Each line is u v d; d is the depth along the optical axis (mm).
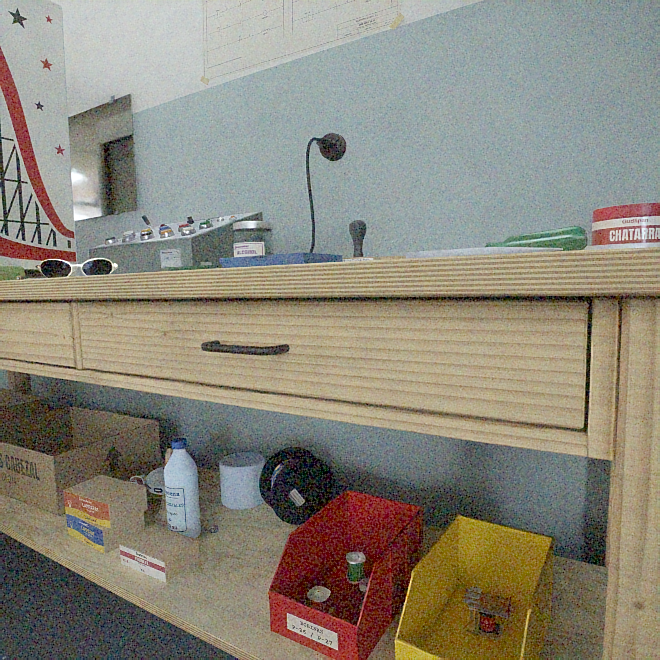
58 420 1442
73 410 1467
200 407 1441
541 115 880
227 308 522
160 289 520
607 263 298
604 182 839
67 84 1636
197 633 693
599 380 340
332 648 625
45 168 1143
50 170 1153
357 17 1051
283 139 1187
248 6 1201
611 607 343
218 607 736
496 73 913
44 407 1491
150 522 1012
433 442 1060
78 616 1003
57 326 706
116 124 1507
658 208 551
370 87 1052
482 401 387
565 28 844
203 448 1453
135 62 1443
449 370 398
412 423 421
